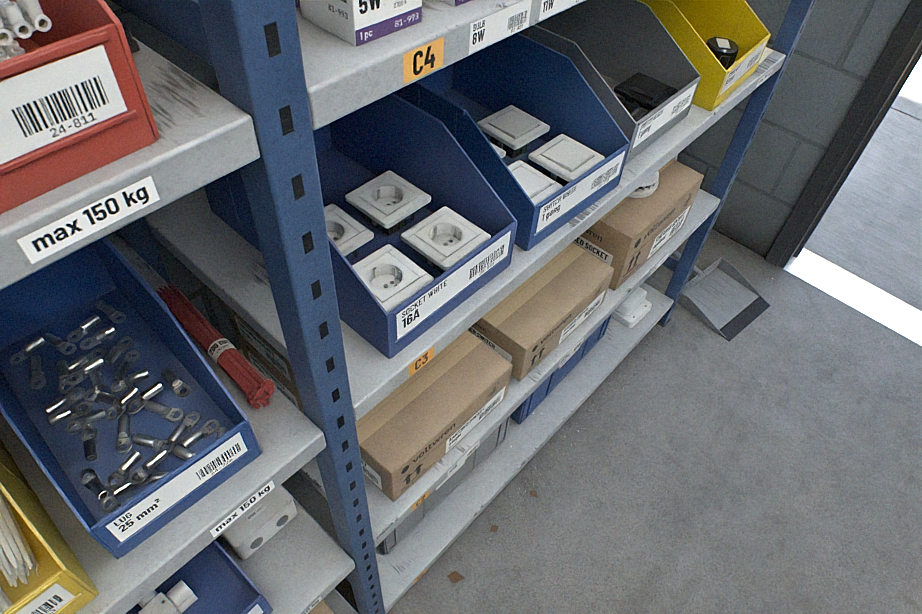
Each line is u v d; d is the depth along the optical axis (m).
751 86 1.163
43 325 0.677
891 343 1.919
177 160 0.329
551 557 1.424
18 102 0.265
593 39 1.096
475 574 1.389
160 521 0.541
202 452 0.530
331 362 0.556
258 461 0.597
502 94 0.981
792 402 1.749
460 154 0.737
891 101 1.686
